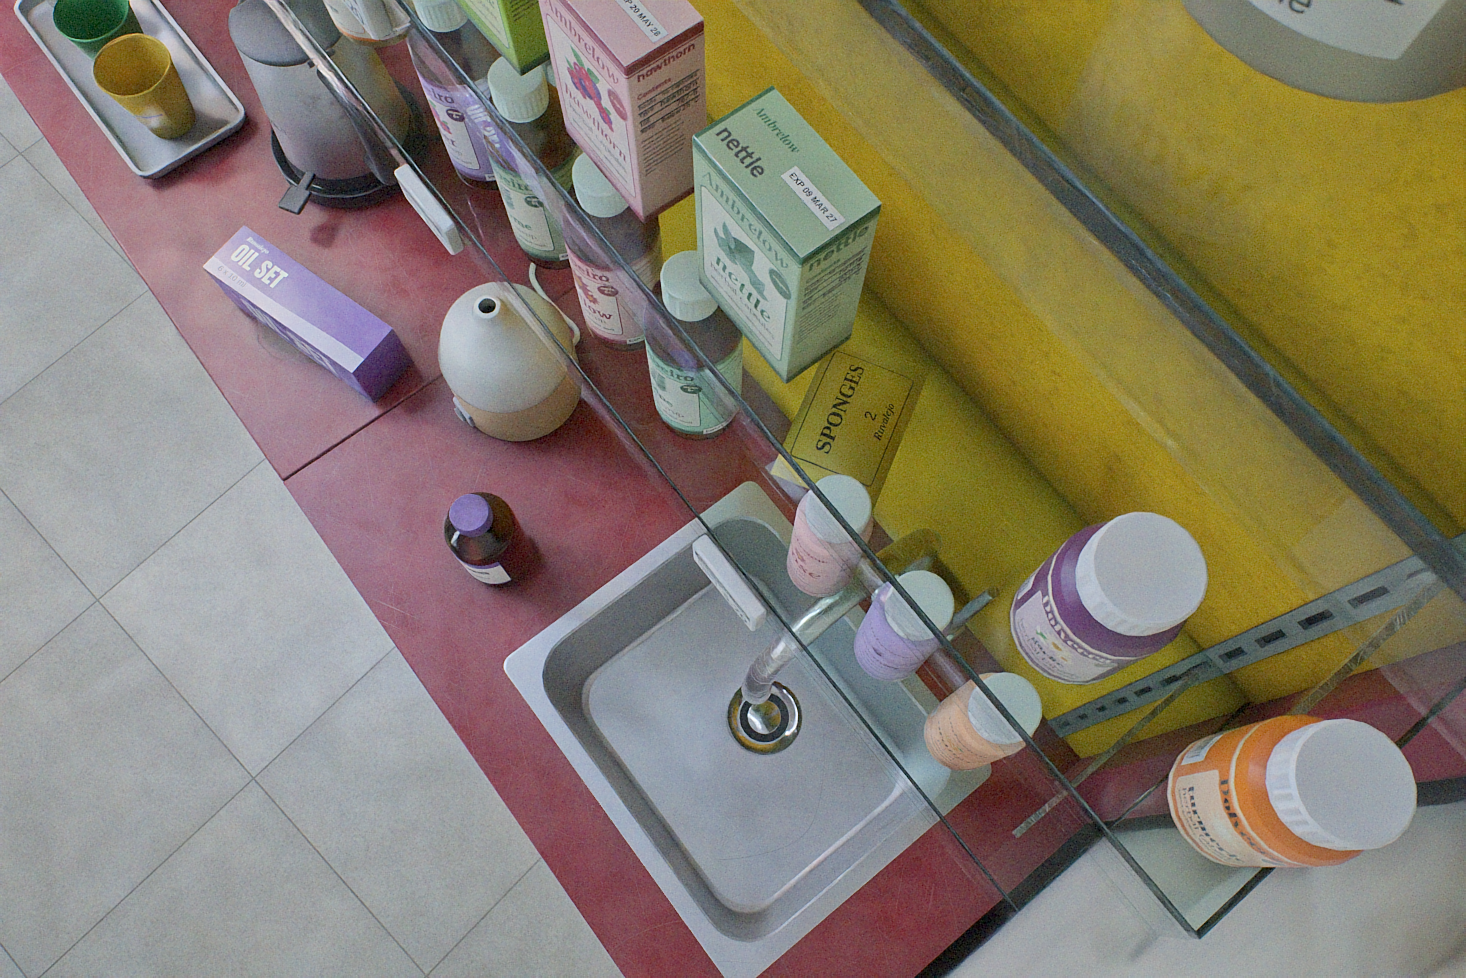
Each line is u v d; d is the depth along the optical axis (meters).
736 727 1.178
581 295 0.702
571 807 1.007
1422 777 0.515
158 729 1.907
